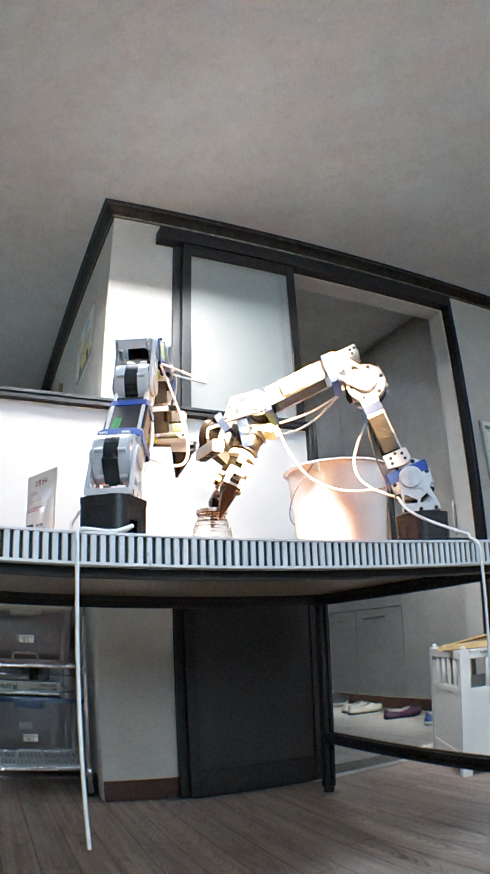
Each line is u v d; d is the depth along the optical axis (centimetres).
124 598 173.1
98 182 222.8
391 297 288.9
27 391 181.3
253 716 194.4
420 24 152.8
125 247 235.5
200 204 240.7
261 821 150.6
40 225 245.0
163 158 213.0
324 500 145.8
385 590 168.1
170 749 183.8
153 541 80.8
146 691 187.3
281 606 193.2
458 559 100.9
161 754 182.1
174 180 225.5
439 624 288.6
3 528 72.7
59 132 194.1
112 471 95.1
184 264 238.1
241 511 202.2
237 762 186.8
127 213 238.7
